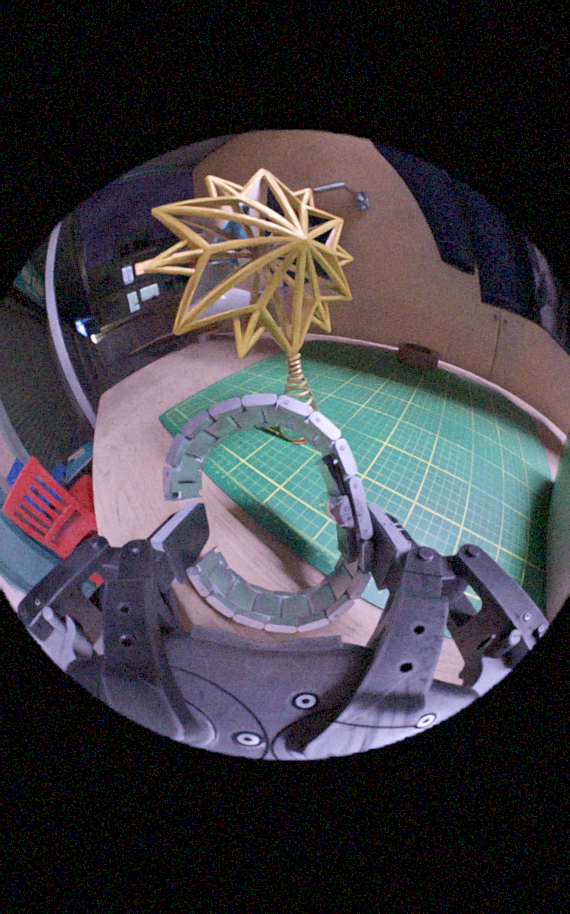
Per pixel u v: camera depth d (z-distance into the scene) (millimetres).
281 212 73
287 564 119
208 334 770
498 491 114
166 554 54
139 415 323
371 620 80
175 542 60
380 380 288
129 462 219
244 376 355
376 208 174
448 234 88
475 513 109
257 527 142
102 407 446
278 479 171
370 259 313
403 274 291
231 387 326
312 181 157
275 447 202
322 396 265
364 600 92
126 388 518
